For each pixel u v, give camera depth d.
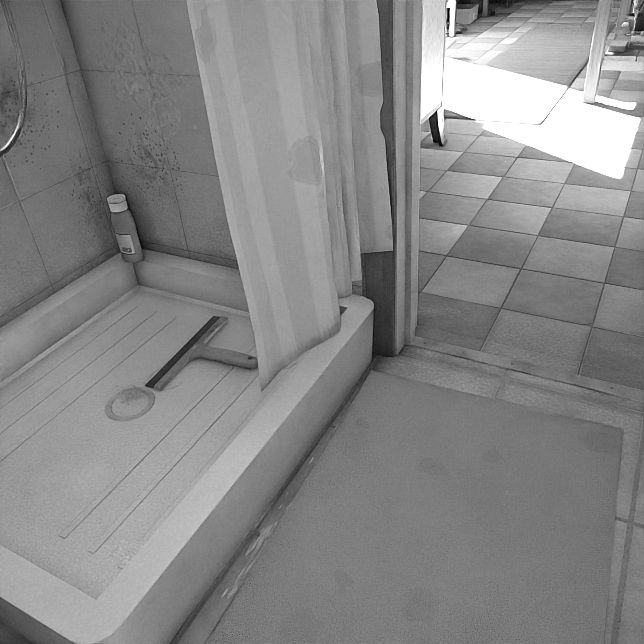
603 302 1.409
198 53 0.619
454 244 1.702
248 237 0.769
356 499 0.990
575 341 1.297
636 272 1.506
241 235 0.748
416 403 1.168
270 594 0.864
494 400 1.158
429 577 0.867
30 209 1.257
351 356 1.164
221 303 1.394
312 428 1.078
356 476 1.030
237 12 0.681
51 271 1.336
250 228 0.773
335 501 0.990
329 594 0.857
